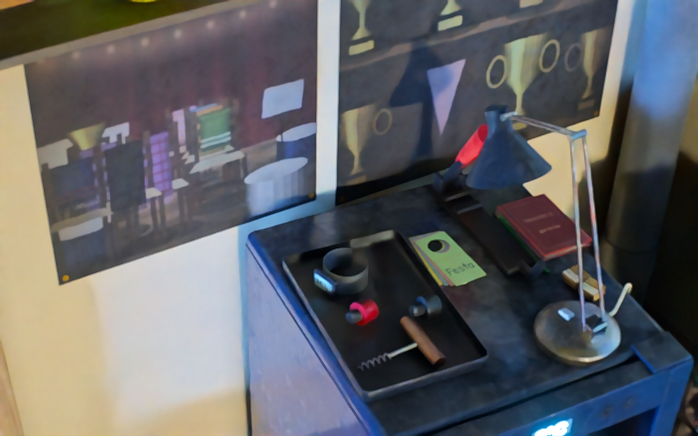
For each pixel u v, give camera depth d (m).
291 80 1.724
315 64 1.730
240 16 1.613
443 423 1.500
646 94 2.041
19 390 1.790
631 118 2.099
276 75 1.705
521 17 1.896
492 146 1.599
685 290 2.356
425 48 1.826
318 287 1.689
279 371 1.822
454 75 1.892
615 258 2.267
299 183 1.850
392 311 1.659
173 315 1.872
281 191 1.840
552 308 1.637
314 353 1.634
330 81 1.765
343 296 1.683
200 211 1.776
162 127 1.652
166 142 1.670
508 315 1.660
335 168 1.874
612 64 2.084
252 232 1.803
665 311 2.435
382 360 1.581
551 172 2.166
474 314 1.661
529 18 1.907
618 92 2.138
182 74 1.618
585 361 1.569
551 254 1.755
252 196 1.814
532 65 1.974
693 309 2.350
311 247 1.774
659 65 1.993
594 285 1.693
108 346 1.836
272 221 1.868
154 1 1.367
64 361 1.805
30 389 1.801
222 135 1.716
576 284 1.700
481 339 1.621
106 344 1.831
